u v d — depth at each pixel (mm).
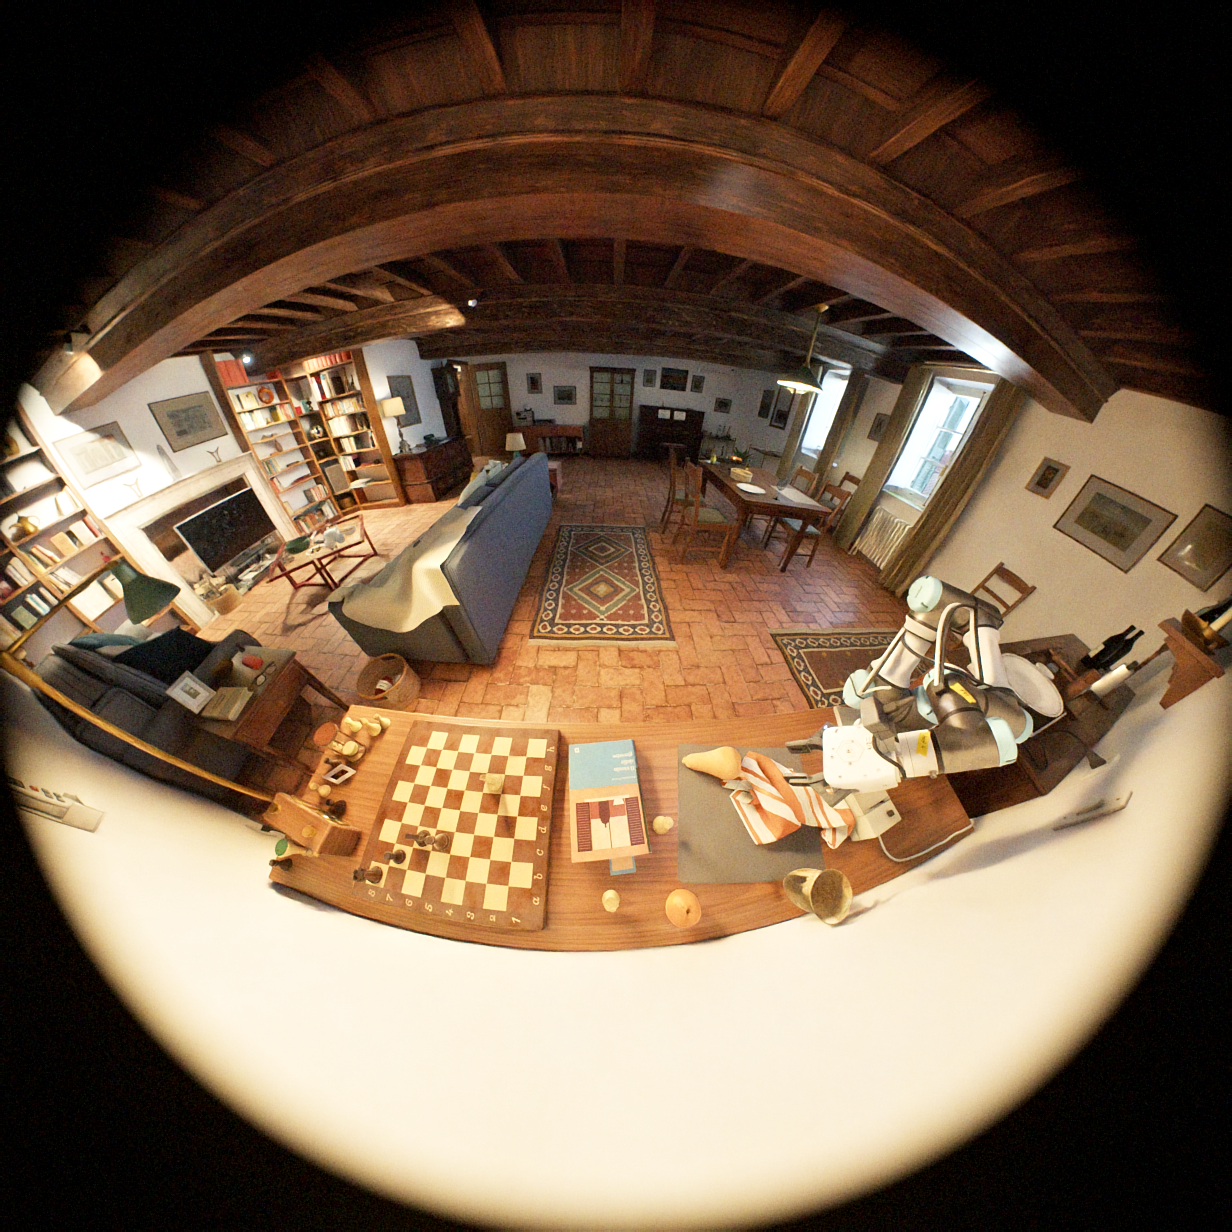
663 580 2366
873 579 2701
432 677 1482
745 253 705
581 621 1921
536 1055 88
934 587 354
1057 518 979
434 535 1203
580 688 1522
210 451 1392
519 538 1951
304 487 2653
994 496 1443
